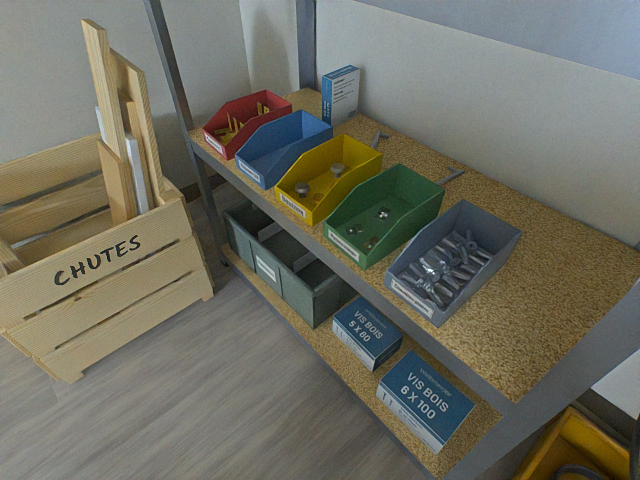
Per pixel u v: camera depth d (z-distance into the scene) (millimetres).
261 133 788
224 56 1225
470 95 736
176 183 1364
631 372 762
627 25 215
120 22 985
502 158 749
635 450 370
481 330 524
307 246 684
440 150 854
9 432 879
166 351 1022
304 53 1017
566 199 692
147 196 957
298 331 987
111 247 808
